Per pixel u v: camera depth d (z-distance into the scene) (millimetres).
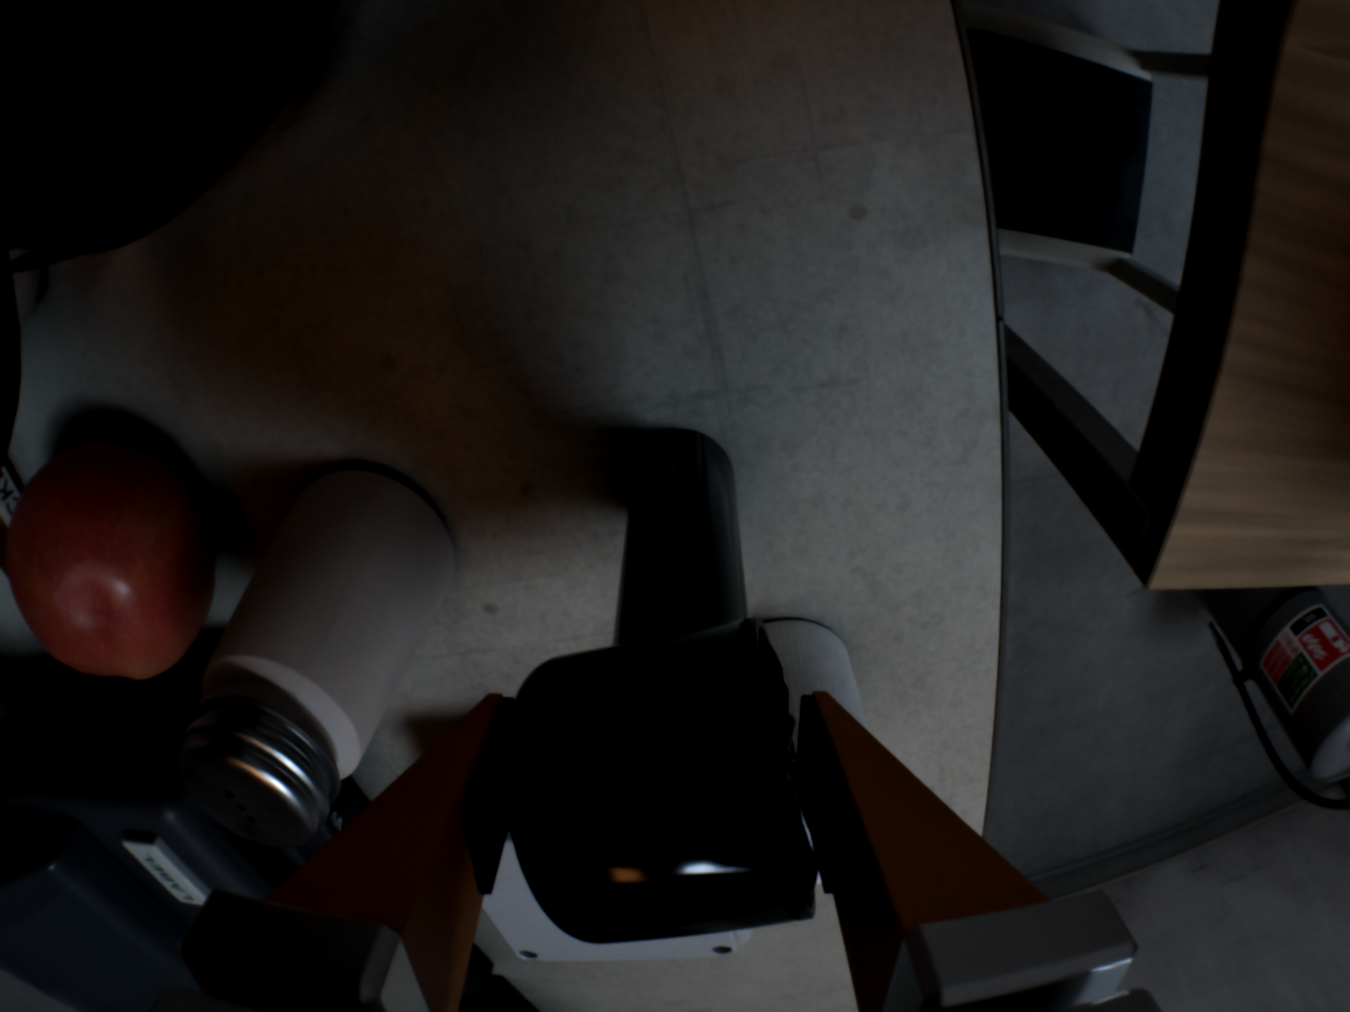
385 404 212
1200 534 289
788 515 232
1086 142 734
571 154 177
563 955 276
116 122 62
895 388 210
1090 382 1156
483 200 183
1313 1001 1290
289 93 92
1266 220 215
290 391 210
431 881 82
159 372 204
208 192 176
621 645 131
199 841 192
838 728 117
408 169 178
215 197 177
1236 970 1422
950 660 263
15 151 52
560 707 116
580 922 109
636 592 159
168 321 196
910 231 187
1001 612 253
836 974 399
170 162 79
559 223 187
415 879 79
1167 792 1770
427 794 97
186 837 188
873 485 226
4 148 51
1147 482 309
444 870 88
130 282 188
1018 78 702
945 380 208
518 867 239
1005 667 1480
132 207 82
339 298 195
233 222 182
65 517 163
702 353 205
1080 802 1752
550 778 109
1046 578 1363
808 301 197
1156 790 1758
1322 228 213
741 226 187
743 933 276
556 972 397
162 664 193
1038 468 1242
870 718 278
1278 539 291
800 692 222
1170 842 1854
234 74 74
